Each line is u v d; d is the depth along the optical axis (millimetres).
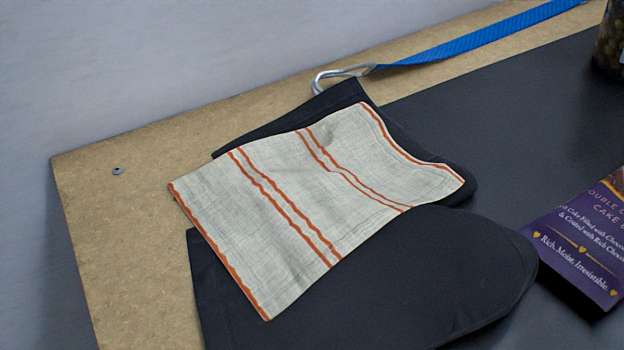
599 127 511
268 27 562
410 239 405
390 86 576
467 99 551
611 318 383
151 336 399
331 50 611
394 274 398
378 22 617
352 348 379
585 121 518
